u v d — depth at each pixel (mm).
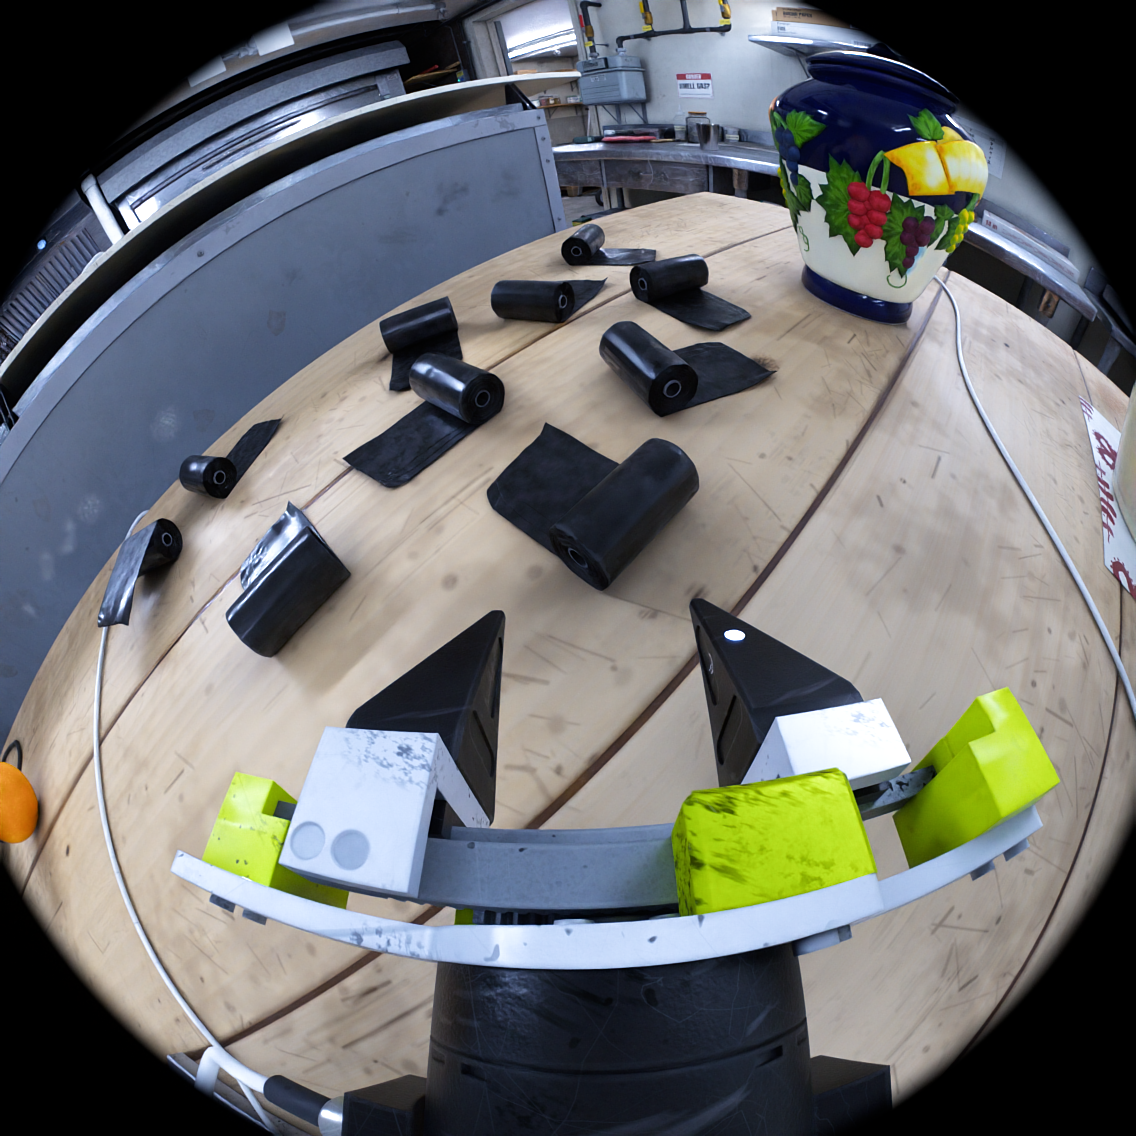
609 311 311
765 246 376
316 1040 92
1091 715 96
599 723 156
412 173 406
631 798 140
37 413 222
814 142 161
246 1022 92
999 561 151
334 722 172
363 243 441
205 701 188
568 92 3251
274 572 179
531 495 215
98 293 273
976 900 83
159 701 193
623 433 231
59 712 207
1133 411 97
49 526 296
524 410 255
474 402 238
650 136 1318
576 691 164
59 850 136
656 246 392
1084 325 545
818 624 159
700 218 453
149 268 262
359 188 377
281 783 159
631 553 169
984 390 215
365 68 1130
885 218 175
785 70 724
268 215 322
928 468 187
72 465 297
